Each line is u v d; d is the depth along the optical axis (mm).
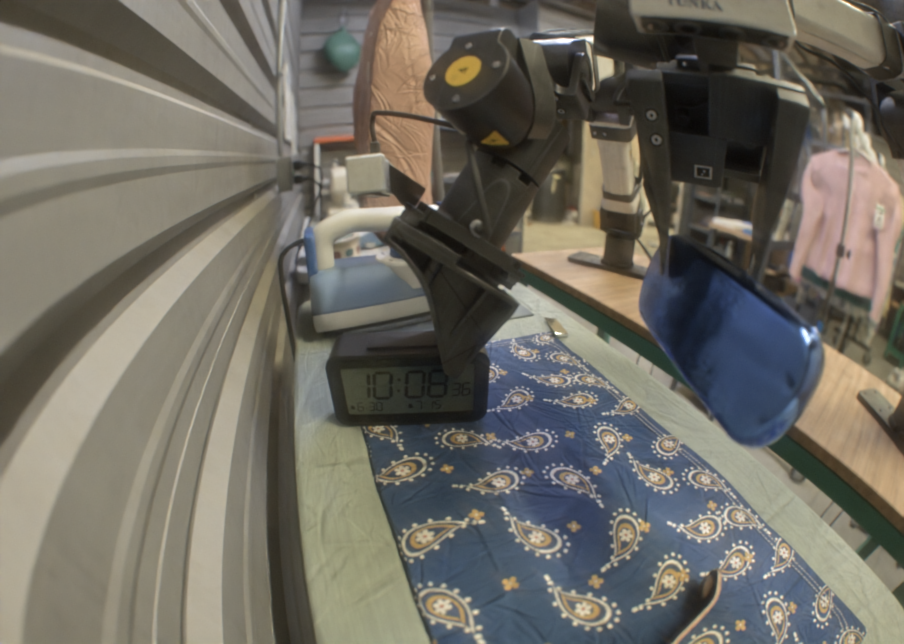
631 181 540
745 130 144
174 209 221
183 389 209
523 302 562
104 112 105
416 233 230
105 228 124
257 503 319
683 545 182
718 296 157
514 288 617
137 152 151
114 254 135
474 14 2264
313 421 315
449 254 235
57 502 61
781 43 83
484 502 237
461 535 212
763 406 120
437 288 260
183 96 248
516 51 186
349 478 257
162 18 136
